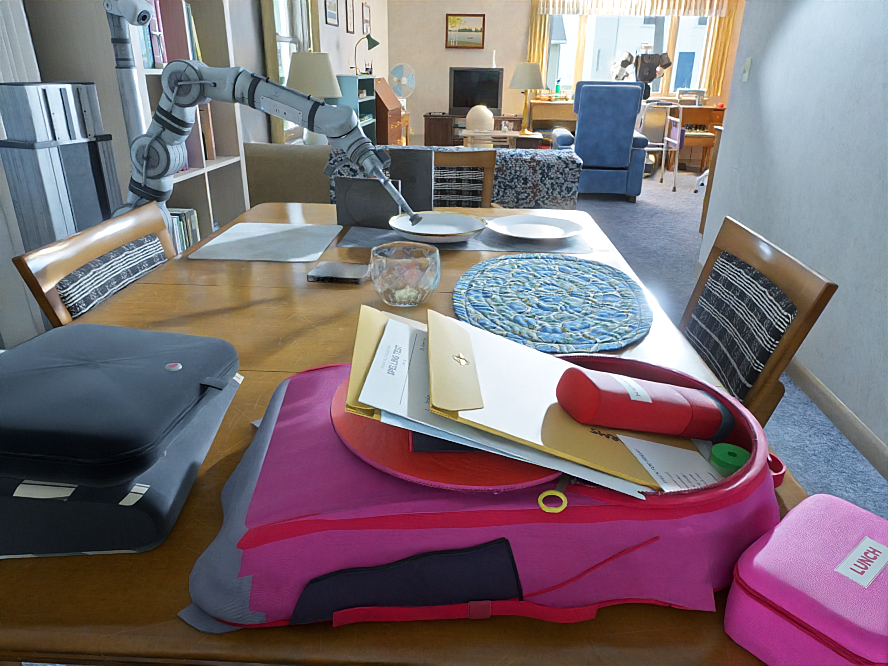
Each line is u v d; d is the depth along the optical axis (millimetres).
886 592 448
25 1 1920
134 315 1111
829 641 427
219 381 700
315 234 1653
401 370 571
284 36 4441
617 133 5603
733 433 699
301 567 488
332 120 1477
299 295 1222
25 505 540
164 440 589
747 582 468
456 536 499
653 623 512
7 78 1721
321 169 3067
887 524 517
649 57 6944
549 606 493
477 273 1357
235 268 1375
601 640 496
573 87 8198
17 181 1587
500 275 1347
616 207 5735
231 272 1348
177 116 1517
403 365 583
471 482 510
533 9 7756
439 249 1546
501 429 511
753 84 3143
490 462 539
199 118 2412
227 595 487
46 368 638
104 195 1750
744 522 534
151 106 2397
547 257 1479
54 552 562
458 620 512
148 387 630
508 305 1179
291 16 4692
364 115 5648
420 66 8165
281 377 901
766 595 457
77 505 545
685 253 4327
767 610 462
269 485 549
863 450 2066
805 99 2599
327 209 1955
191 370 696
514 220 1788
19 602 521
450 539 498
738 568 480
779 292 1131
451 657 481
